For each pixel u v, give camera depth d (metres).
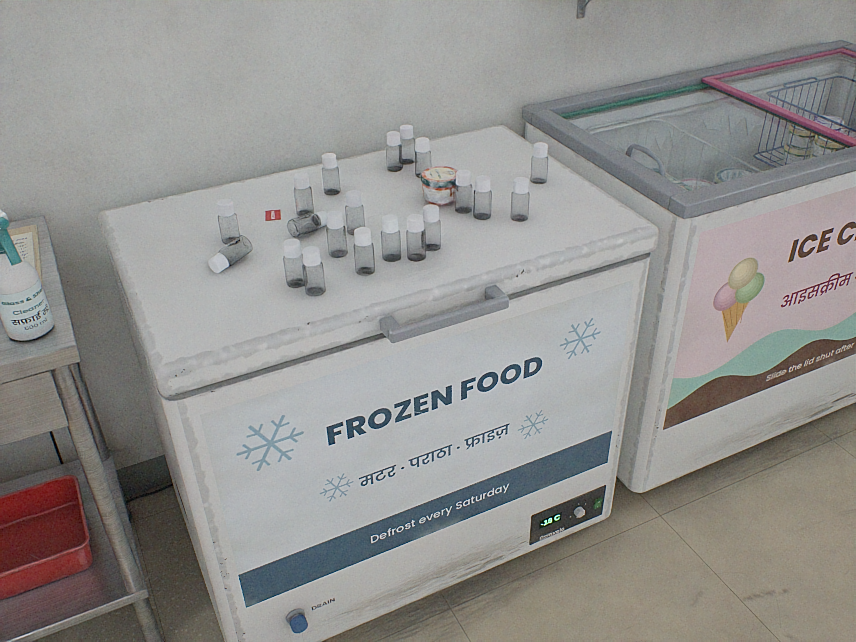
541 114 2.019
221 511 1.448
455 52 1.959
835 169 1.770
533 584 1.948
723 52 2.336
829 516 2.098
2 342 1.327
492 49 2.000
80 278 1.832
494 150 1.875
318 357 1.369
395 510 1.656
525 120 2.151
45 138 1.651
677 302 1.764
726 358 1.953
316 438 1.459
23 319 1.304
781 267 1.864
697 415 2.024
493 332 1.520
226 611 1.594
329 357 1.378
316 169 1.811
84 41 1.592
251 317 1.353
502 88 2.069
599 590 1.931
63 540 1.790
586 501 1.945
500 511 1.818
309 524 1.564
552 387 1.678
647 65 2.238
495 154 1.857
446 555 1.812
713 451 2.147
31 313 1.306
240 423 1.365
